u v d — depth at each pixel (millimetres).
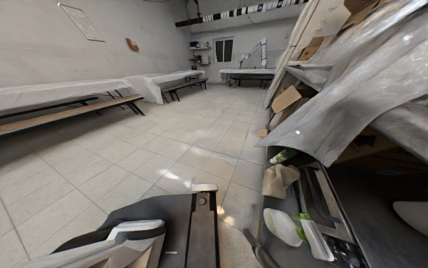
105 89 1409
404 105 111
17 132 884
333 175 363
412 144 89
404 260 206
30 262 157
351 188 325
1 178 867
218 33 3171
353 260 225
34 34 1312
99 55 1857
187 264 371
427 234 228
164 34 2724
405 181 338
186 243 426
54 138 1347
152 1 2182
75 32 1562
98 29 1742
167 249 414
